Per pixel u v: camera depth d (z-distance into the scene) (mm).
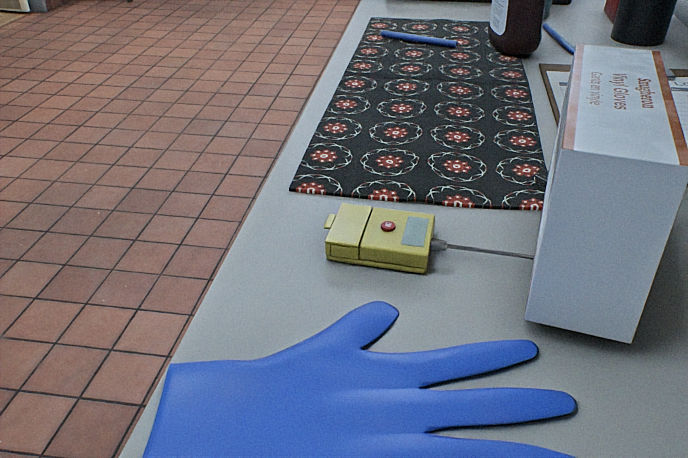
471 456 326
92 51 3644
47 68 3401
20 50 3650
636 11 885
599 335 389
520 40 835
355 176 581
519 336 408
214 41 3810
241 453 333
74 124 2798
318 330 413
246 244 495
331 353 388
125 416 1448
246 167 2460
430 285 452
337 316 424
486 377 378
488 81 780
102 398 1493
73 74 3327
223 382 370
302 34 3931
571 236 361
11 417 1449
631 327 378
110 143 2639
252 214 532
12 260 1952
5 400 1491
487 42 916
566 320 392
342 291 446
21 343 1649
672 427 349
